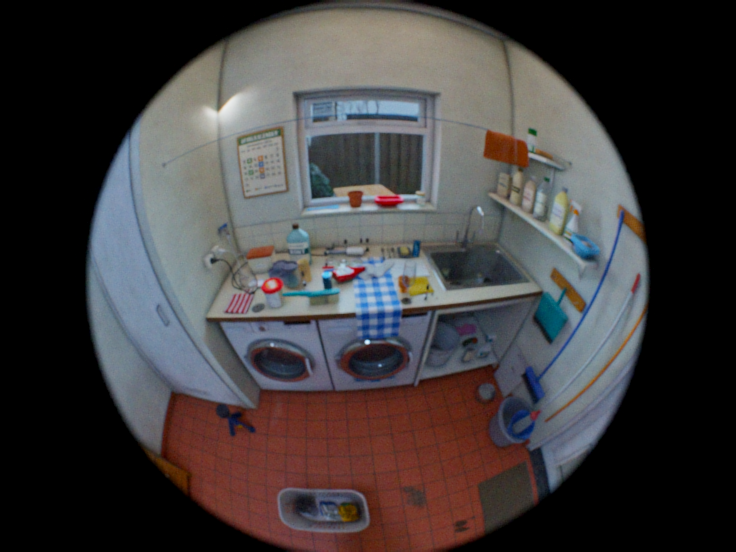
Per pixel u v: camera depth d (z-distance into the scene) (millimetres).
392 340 1273
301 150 1303
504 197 1326
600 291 664
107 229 482
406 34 716
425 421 1419
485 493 813
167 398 1219
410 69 913
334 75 919
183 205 815
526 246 1323
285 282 1253
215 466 932
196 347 980
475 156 1284
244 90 865
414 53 827
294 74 873
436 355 1570
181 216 811
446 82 962
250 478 946
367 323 1133
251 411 1433
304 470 1093
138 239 575
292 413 1470
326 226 1506
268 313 1073
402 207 1492
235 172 1199
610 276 583
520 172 1107
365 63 879
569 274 920
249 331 1191
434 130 1274
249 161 1169
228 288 1235
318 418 1454
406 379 1632
